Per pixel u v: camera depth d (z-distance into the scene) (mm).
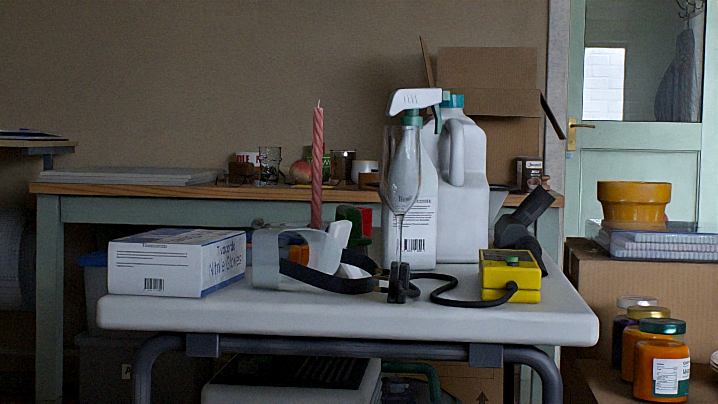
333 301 1387
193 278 1388
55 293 3468
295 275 1423
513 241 1939
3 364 4187
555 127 3578
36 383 3488
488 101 3350
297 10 4040
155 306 1374
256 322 1363
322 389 1640
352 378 1691
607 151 6322
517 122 3412
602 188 2228
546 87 3980
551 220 3328
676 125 6270
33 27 4125
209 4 4066
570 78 6305
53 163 4146
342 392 1634
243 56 4066
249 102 4073
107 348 3553
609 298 1822
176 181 3427
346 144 4052
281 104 4064
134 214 3455
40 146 3724
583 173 6340
